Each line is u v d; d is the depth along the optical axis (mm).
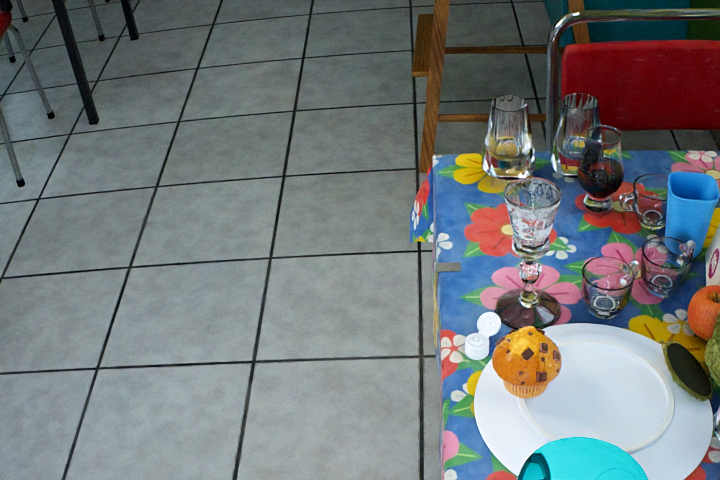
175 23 3611
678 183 1090
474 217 1239
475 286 1148
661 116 1517
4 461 2158
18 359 2385
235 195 2694
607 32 2737
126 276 2529
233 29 3475
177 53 3411
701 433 937
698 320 1001
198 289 2437
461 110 2814
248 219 2604
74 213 2786
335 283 2360
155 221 2678
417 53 2482
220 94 3126
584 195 1235
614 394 977
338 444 2016
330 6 3482
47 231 2749
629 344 1021
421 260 2364
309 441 2036
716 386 981
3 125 2813
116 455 2108
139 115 3126
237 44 3375
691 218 1063
